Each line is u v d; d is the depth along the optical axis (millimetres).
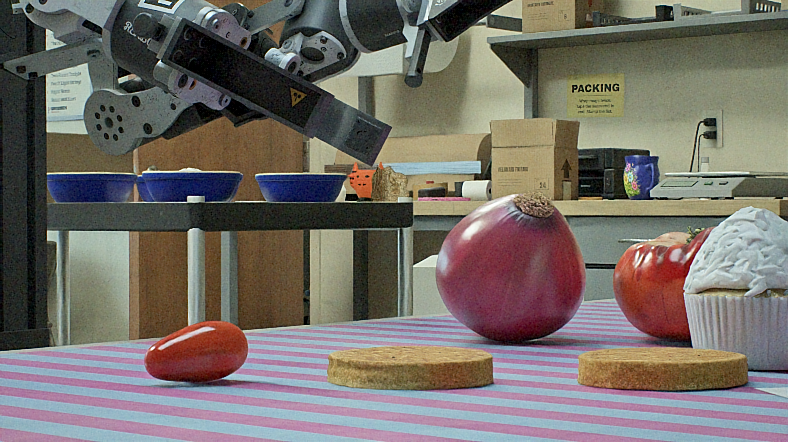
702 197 4502
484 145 5109
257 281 5665
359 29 1210
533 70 5190
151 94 1323
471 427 505
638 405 559
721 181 4124
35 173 1180
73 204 2359
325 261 5862
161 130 1329
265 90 830
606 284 4200
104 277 6667
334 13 1238
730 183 4103
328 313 5855
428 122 5545
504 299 792
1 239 1158
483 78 5390
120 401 575
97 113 1363
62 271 3120
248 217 2299
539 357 738
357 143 894
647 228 4118
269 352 767
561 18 4867
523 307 794
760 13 4414
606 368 611
